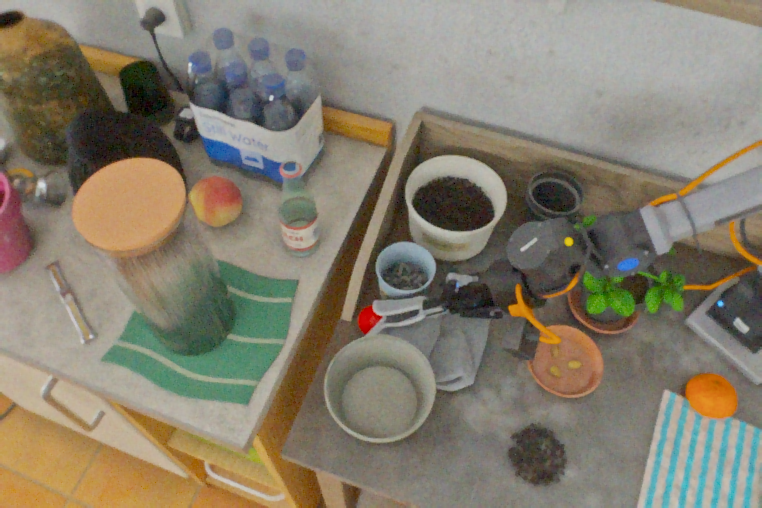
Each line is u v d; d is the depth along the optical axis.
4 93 0.871
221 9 0.977
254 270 0.898
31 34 0.858
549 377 0.848
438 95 0.973
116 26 1.096
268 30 0.981
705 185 0.925
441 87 0.957
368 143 1.057
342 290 1.049
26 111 0.898
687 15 0.721
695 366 0.866
